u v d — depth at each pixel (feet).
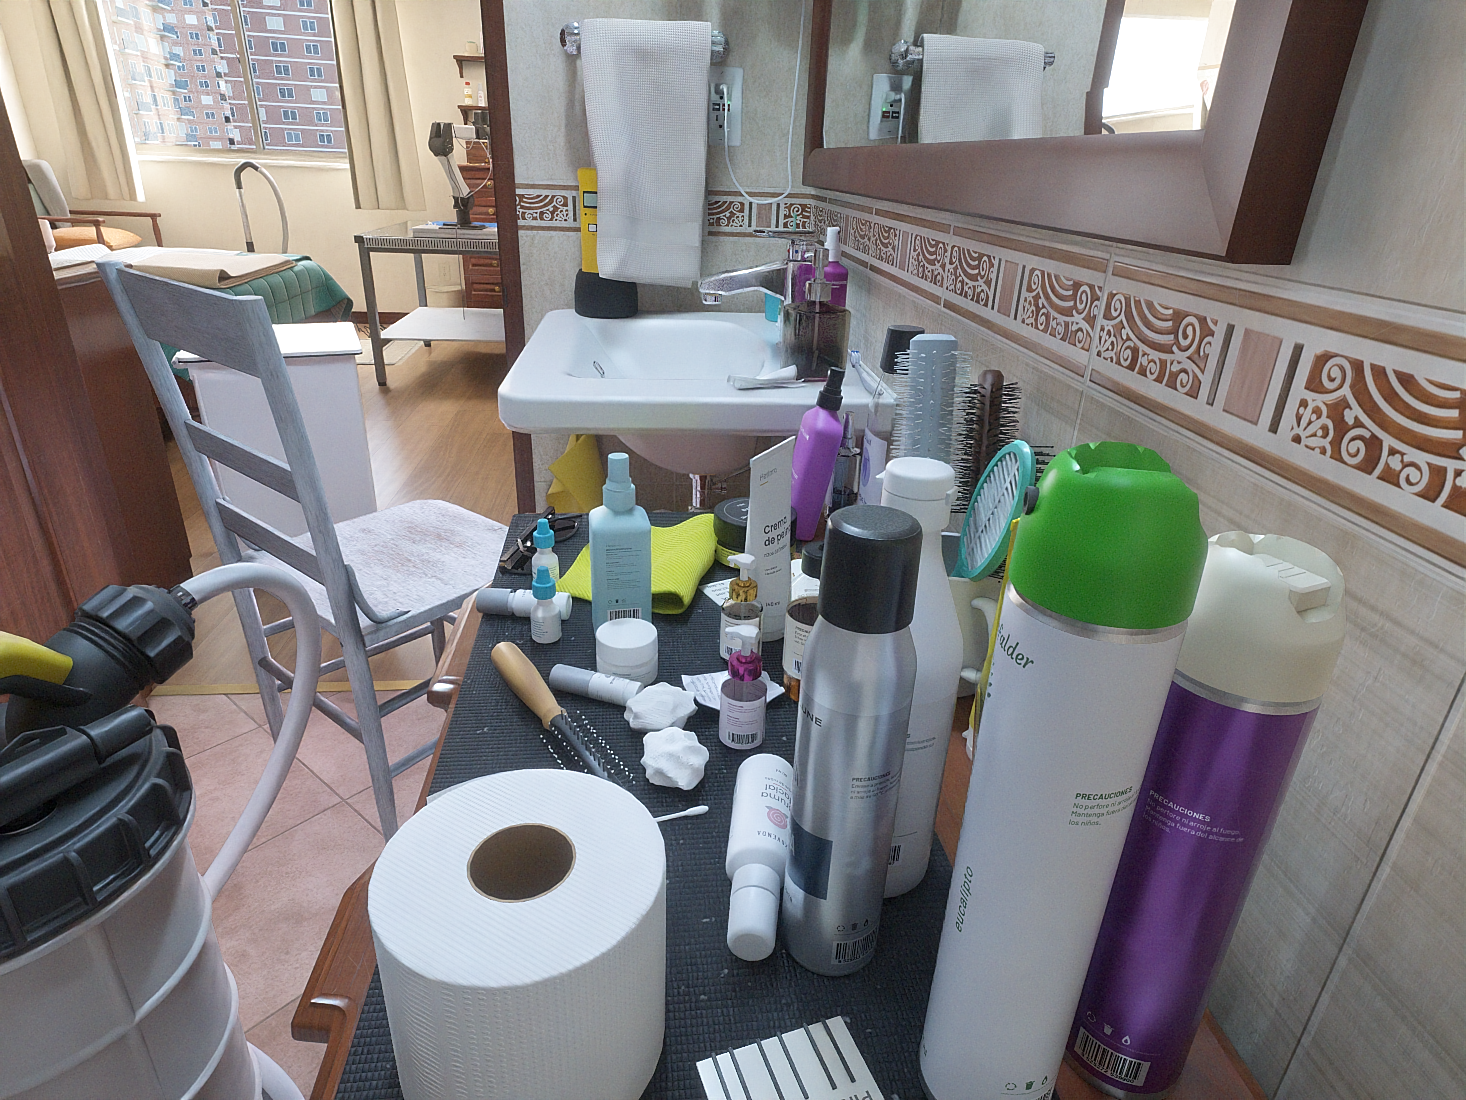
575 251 4.860
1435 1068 1.030
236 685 6.122
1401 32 1.068
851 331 3.912
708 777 1.789
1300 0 1.110
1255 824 1.006
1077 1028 1.228
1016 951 1.006
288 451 3.605
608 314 4.540
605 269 4.300
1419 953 1.049
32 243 4.941
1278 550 0.992
